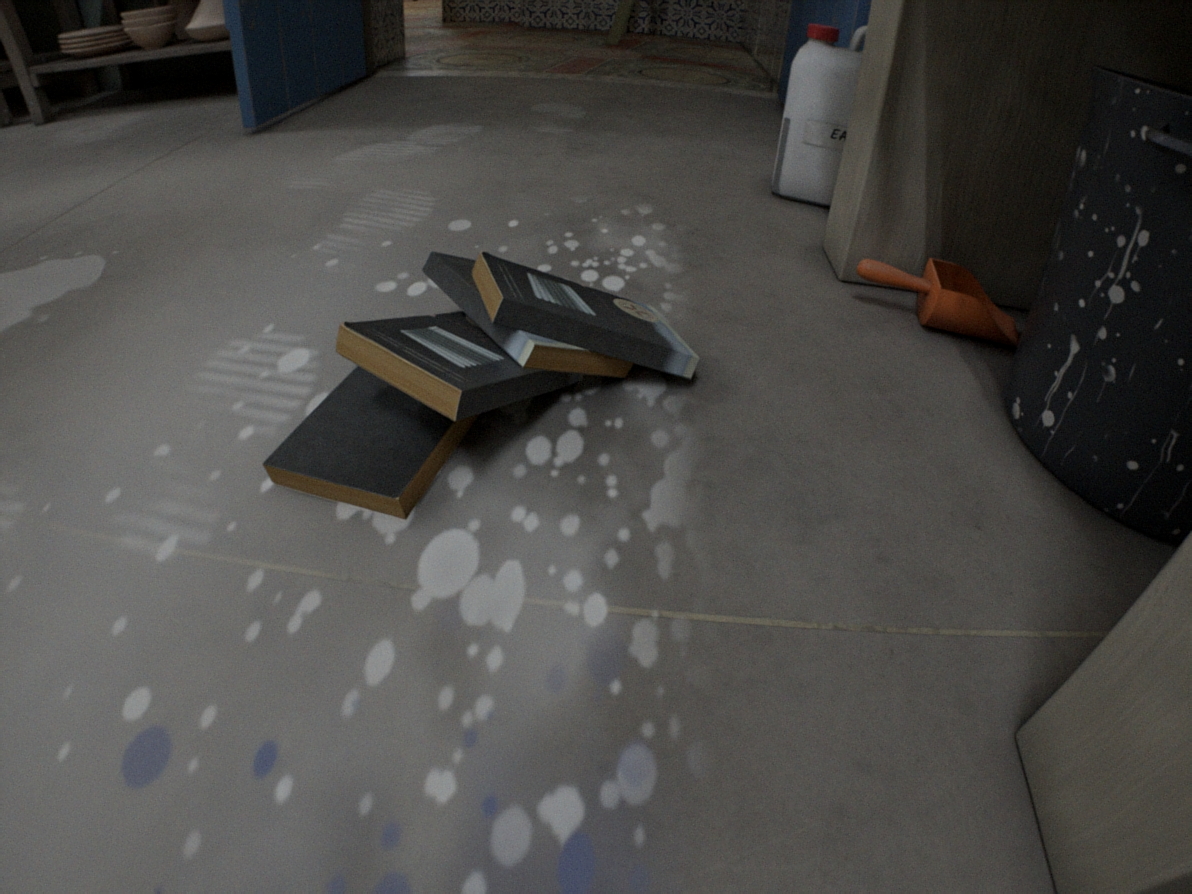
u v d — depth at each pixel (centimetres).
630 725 33.7
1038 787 29.4
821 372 61.0
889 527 45.9
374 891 26.1
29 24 172.2
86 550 39.4
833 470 50.3
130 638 34.8
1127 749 23.6
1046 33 55.0
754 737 33.4
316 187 95.0
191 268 72.9
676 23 274.3
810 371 61.0
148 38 142.2
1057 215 67.5
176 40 160.5
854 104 71.8
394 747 31.8
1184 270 35.5
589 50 220.2
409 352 43.9
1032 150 63.3
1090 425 46.1
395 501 42.5
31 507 41.9
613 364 54.8
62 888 23.7
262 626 36.6
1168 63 54.4
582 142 117.5
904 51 59.0
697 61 214.1
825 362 62.4
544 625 38.3
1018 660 37.1
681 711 34.5
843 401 57.6
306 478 43.8
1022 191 66.5
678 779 31.5
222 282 70.0
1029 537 45.5
